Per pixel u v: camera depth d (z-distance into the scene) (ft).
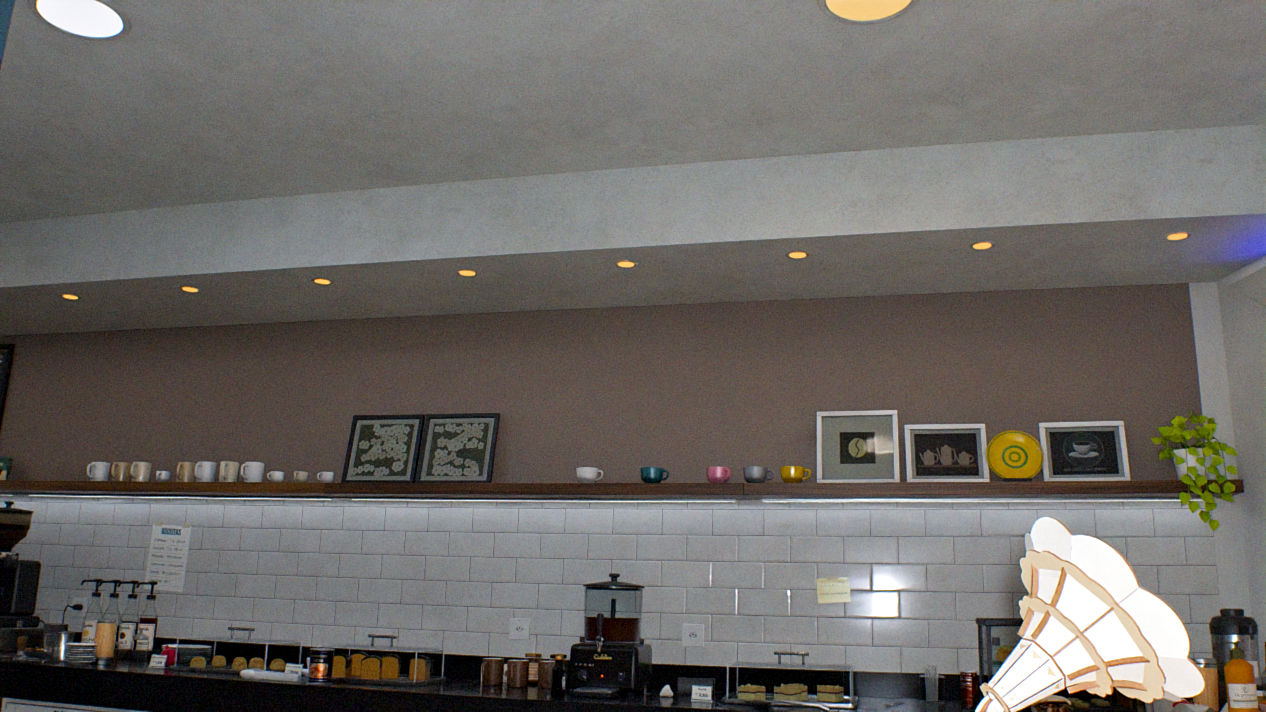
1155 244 10.705
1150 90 9.399
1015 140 10.526
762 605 12.286
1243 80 9.129
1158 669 2.372
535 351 13.790
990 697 2.559
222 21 8.685
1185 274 11.635
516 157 11.352
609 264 11.918
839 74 9.351
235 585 14.075
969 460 11.805
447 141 10.985
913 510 12.115
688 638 12.379
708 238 11.104
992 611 11.635
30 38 8.968
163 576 14.381
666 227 11.255
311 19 8.643
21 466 15.468
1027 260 11.348
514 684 11.838
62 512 15.078
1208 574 11.161
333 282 12.877
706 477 12.820
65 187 12.451
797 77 9.432
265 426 14.548
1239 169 9.899
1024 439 11.740
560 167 11.591
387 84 9.759
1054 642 2.498
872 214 10.718
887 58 9.041
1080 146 10.345
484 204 11.884
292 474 14.260
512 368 13.814
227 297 13.673
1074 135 10.383
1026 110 9.896
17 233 13.592
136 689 11.710
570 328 13.744
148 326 15.334
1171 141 10.128
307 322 14.780
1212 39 8.486
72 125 10.726
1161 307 11.951
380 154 11.349
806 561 12.281
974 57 8.964
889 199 10.711
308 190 12.425
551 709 10.486
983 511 11.917
